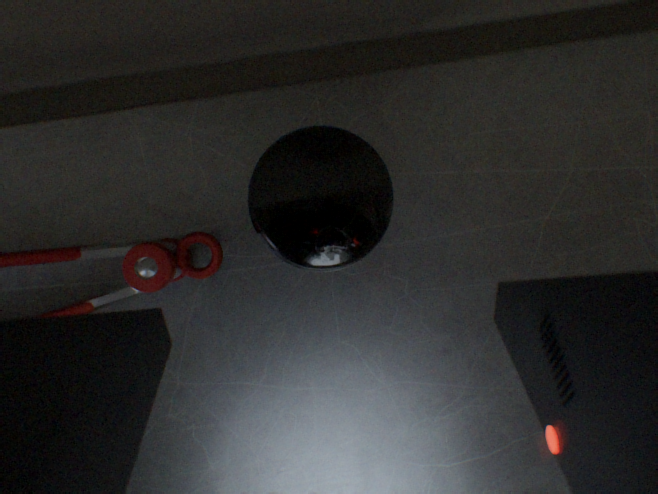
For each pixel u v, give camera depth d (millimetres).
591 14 238
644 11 246
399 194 196
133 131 193
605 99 196
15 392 64
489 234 198
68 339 77
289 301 197
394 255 197
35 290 195
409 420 201
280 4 173
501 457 202
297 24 194
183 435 199
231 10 172
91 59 197
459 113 195
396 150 195
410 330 199
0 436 61
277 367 198
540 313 93
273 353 198
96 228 194
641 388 63
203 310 197
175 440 199
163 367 117
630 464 67
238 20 181
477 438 202
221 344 197
